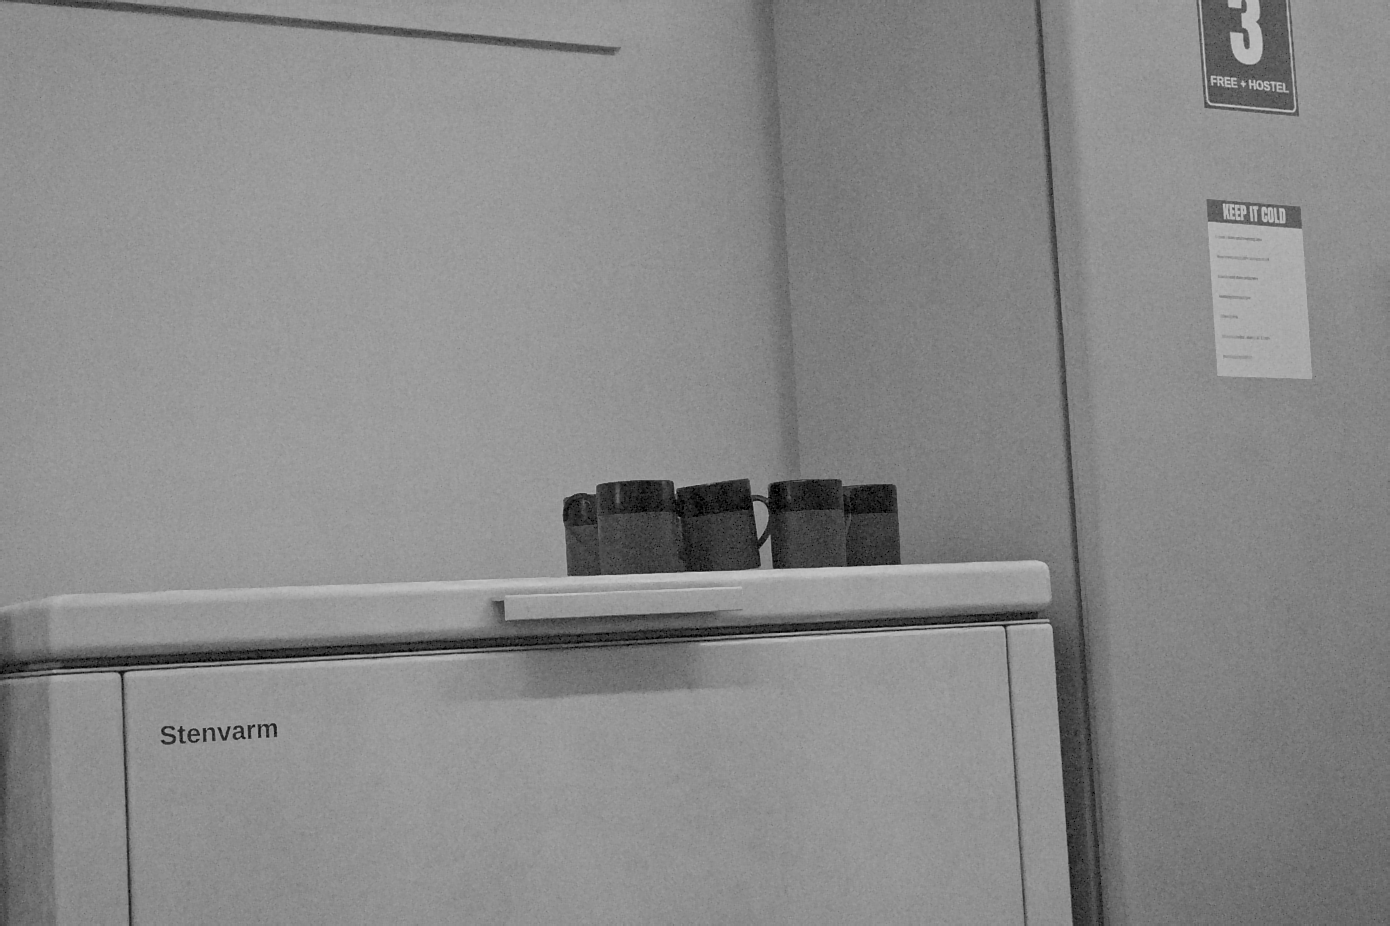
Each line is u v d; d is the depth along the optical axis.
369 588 2.098
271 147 2.813
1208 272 2.612
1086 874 2.535
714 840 2.250
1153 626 2.521
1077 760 2.547
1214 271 2.616
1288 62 2.706
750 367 3.117
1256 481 2.615
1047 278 2.588
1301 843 2.593
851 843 2.326
